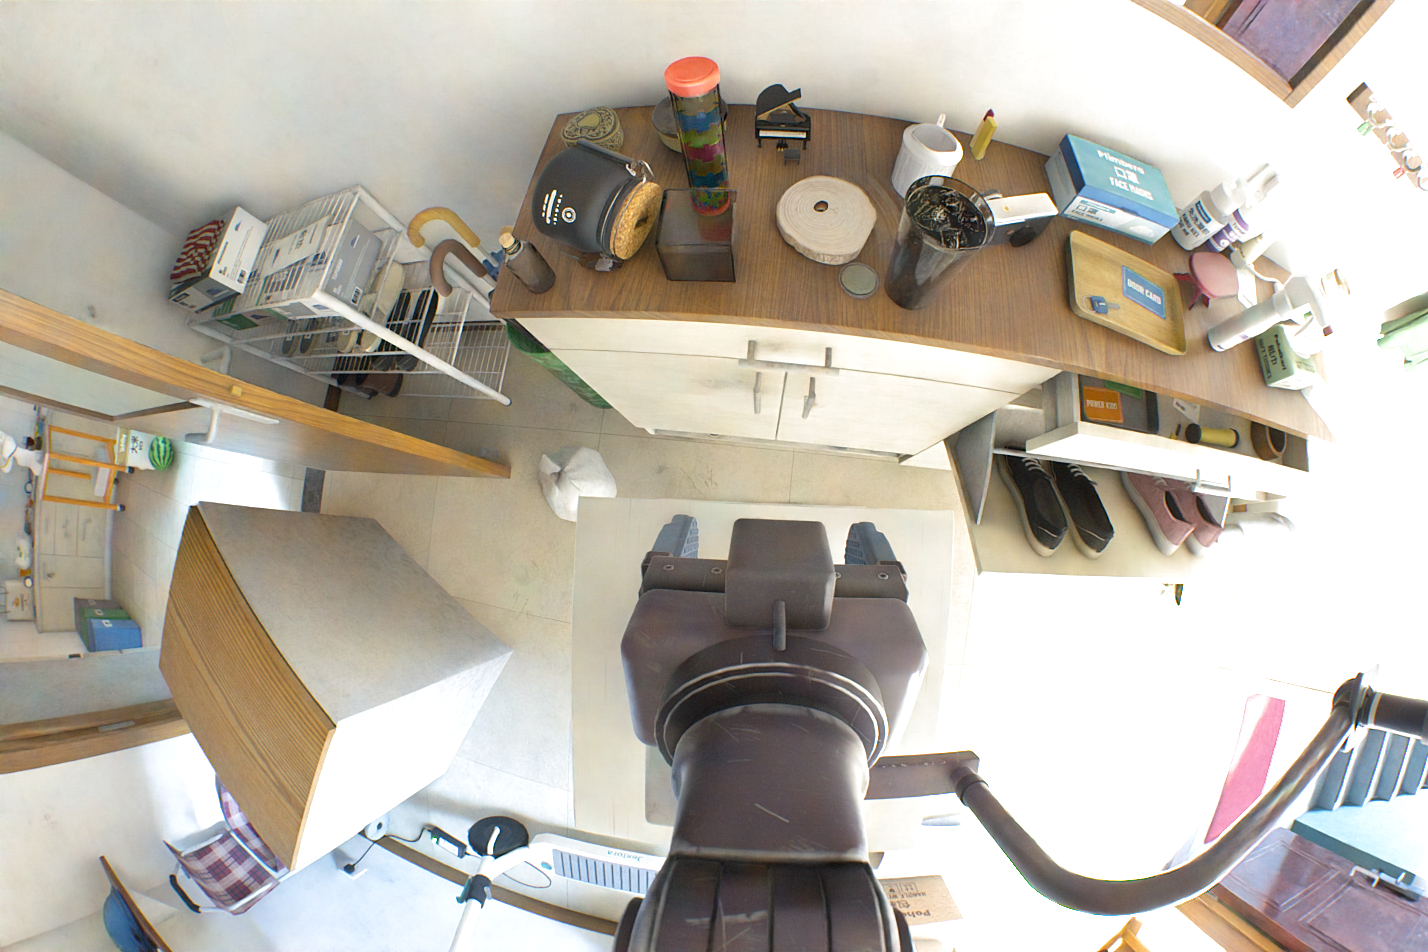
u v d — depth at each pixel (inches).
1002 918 43.61
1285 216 14.17
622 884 44.65
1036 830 45.74
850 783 3.63
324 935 27.09
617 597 23.68
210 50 9.84
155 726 25.29
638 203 17.47
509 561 56.66
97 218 15.26
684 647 5.27
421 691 36.47
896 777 15.08
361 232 30.75
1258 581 37.40
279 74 14.58
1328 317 9.64
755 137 20.02
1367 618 19.28
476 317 57.17
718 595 6.15
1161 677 46.76
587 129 20.48
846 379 27.60
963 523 52.80
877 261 19.99
